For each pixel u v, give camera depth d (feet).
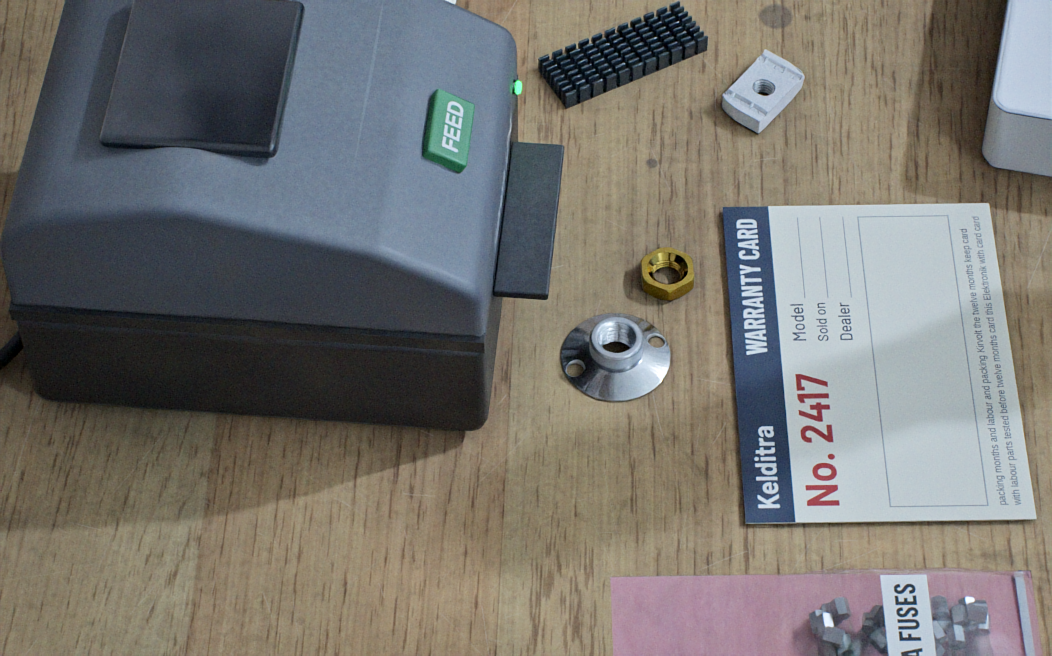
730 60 3.813
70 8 3.380
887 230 3.612
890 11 3.868
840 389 3.454
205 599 3.281
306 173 3.173
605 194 3.665
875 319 3.522
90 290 3.237
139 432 3.432
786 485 3.366
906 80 3.787
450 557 3.315
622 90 3.780
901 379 3.463
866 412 3.432
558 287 3.569
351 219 3.149
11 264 3.210
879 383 3.459
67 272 3.212
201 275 3.192
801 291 3.551
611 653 3.231
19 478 3.391
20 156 3.714
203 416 3.446
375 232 3.146
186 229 3.125
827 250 3.592
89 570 3.308
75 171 3.171
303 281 3.183
